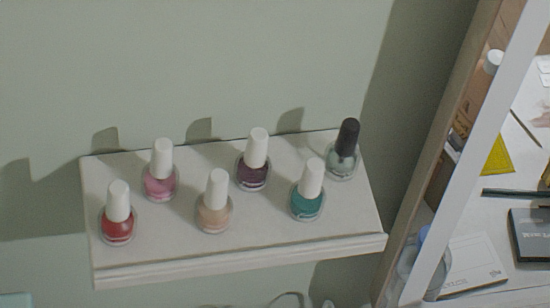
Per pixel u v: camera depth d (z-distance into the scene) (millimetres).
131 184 986
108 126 978
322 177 949
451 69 1025
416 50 991
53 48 883
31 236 1089
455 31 981
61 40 878
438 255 1160
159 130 1000
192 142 1025
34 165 999
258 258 952
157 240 954
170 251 949
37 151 984
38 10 846
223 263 947
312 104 1020
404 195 1186
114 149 1007
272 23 918
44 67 899
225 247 958
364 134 1078
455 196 1071
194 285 1240
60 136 974
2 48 870
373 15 939
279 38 935
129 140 1001
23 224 1070
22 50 877
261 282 1269
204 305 1282
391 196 1182
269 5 900
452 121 968
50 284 1169
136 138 1001
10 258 1112
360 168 1028
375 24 949
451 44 995
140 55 913
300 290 1306
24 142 970
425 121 1083
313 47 955
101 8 860
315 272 1279
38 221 1071
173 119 991
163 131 1002
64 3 847
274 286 1284
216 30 910
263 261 958
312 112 1030
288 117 1028
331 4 916
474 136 993
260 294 1292
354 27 946
